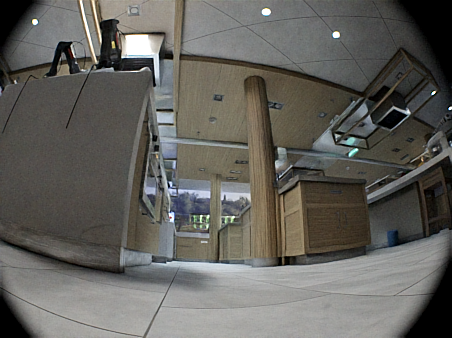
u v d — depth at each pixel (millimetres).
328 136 4452
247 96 2974
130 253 1220
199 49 2726
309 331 158
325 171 6252
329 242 1781
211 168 6174
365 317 152
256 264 2160
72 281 335
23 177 730
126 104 938
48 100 890
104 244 715
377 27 1921
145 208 1391
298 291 414
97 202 763
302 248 1758
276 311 260
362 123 3919
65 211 725
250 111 2844
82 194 763
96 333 129
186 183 7672
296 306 276
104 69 1008
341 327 147
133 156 877
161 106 3714
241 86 3260
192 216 8012
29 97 880
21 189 709
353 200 1991
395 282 258
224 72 2998
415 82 2585
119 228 744
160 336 157
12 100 856
